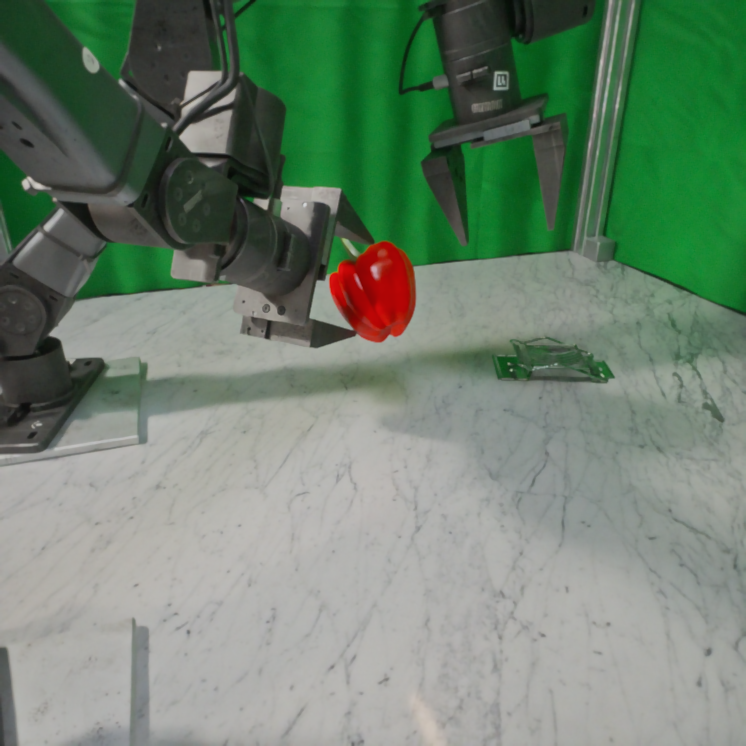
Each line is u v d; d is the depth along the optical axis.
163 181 0.344
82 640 0.391
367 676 0.378
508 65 0.541
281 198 0.531
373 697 0.366
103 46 0.851
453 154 0.606
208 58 0.502
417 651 0.394
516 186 1.123
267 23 0.899
